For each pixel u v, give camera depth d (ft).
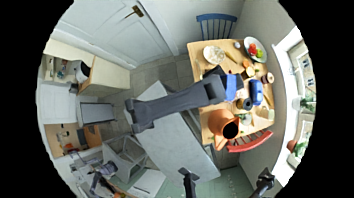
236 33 2.417
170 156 1.882
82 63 2.019
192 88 0.653
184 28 2.616
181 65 4.464
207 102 0.637
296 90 0.593
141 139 2.101
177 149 1.853
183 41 3.444
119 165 2.533
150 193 2.166
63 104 2.523
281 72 0.873
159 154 1.955
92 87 3.039
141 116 0.638
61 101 2.310
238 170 2.671
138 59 4.370
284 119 0.870
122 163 2.475
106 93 4.829
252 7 0.723
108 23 1.478
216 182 2.475
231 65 1.665
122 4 1.046
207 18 1.645
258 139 1.209
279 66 0.893
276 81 1.169
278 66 0.963
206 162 1.657
